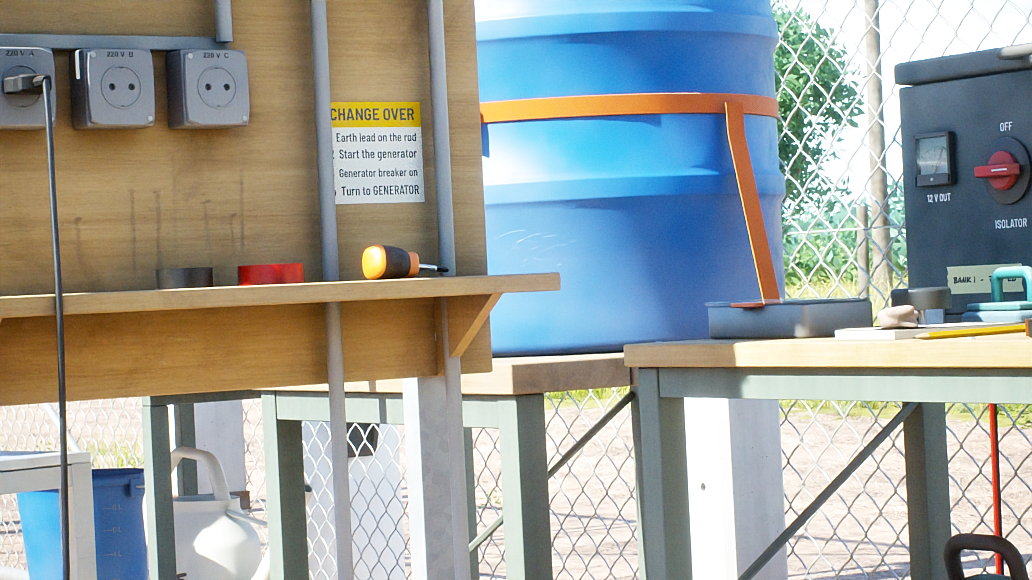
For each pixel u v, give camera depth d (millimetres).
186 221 2307
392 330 2422
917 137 2726
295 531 3289
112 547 4500
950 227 2700
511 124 2974
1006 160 2602
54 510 4479
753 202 2997
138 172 2283
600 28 2953
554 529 7921
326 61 2361
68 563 2084
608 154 2960
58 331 2090
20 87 2144
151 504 3701
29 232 2224
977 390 2141
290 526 3285
